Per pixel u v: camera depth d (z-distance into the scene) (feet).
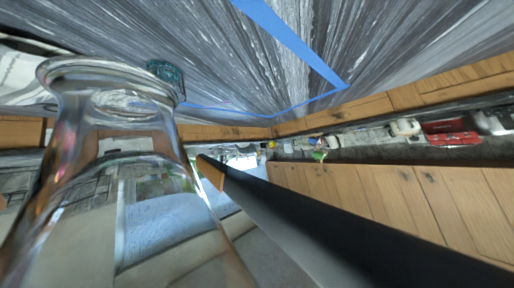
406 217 2.588
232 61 0.920
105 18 0.564
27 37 0.607
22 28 0.567
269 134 4.516
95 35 0.632
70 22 0.565
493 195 1.871
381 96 2.169
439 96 1.707
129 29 0.622
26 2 0.483
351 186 3.340
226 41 0.749
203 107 1.739
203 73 1.018
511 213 1.768
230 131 3.534
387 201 2.806
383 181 2.842
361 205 3.184
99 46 0.692
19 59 0.710
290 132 3.851
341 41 0.846
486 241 1.932
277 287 2.842
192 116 2.076
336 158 4.438
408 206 2.544
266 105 1.943
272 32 0.723
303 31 0.740
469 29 0.866
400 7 0.662
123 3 0.519
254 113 2.300
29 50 0.664
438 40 0.940
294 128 3.720
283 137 4.004
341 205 3.578
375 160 3.442
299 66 1.066
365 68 1.211
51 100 1.161
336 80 1.386
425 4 0.661
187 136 2.801
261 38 0.755
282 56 0.926
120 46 0.706
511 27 0.891
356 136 3.926
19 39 0.564
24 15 0.522
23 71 0.762
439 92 1.705
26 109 1.271
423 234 2.409
